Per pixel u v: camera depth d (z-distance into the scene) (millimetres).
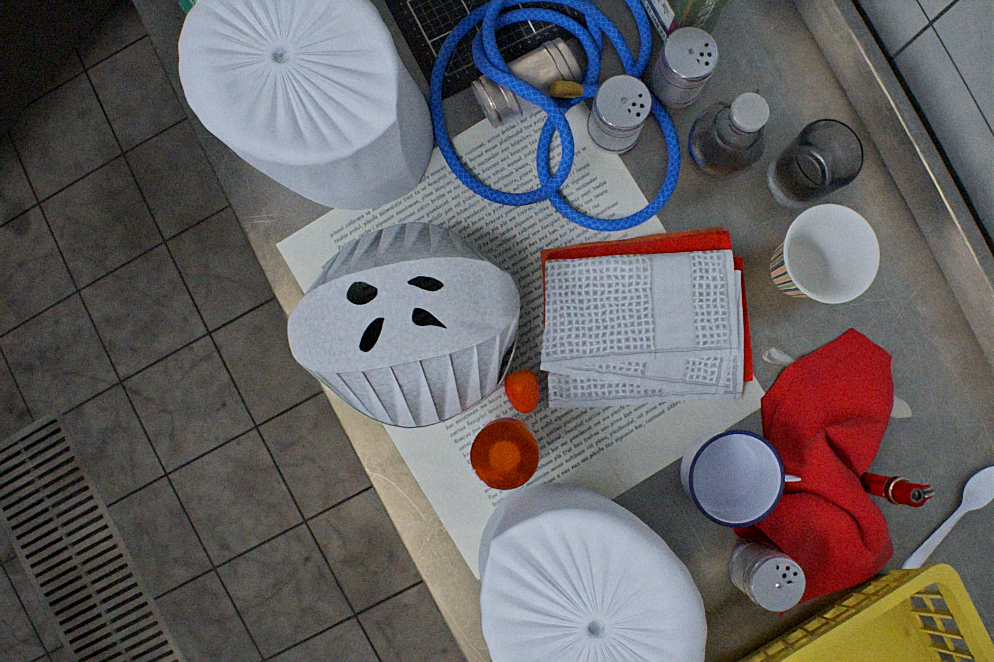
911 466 941
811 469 905
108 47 1819
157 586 1781
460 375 806
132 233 1805
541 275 948
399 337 756
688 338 910
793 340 945
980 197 877
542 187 924
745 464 940
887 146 925
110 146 1811
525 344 945
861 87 913
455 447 942
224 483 1788
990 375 944
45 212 1807
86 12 1616
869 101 912
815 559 920
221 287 1801
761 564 841
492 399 943
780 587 838
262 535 1785
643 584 710
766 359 939
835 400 939
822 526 913
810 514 906
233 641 1778
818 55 955
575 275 903
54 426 1792
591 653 715
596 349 910
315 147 736
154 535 1785
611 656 713
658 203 938
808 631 872
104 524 1785
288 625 1779
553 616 719
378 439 943
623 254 917
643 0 939
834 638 806
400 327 756
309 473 1789
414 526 940
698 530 939
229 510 1786
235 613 1779
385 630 1778
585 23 954
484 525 939
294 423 1792
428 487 941
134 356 1797
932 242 935
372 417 862
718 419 942
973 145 842
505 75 875
